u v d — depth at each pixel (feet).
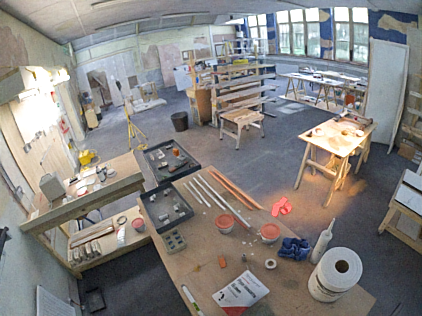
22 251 2.957
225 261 2.784
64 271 4.569
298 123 13.687
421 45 5.428
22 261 2.761
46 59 8.984
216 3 14.990
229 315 1.975
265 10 19.508
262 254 2.799
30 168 4.996
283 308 1.989
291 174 8.910
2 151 3.422
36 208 4.147
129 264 5.728
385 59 7.385
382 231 4.881
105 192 4.473
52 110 8.383
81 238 5.848
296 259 2.544
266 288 2.241
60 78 7.543
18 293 2.012
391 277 3.664
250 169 9.670
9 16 3.459
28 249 3.262
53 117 8.530
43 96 7.825
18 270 2.439
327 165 8.483
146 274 5.404
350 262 1.791
